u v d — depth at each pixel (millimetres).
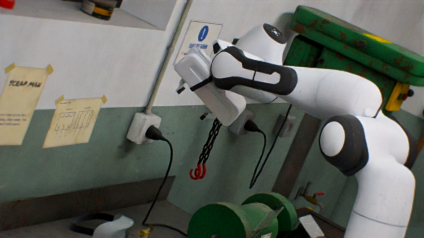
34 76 2369
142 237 2710
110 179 2912
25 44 2286
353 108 1947
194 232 2688
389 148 1907
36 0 2477
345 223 4939
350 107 1949
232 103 2359
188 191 3411
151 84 2860
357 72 3267
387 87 3226
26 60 2317
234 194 3775
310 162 4347
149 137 2868
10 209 2481
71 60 2470
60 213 2694
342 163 1875
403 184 1847
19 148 2454
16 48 2265
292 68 2058
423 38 4719
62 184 2701
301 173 4313
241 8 3119
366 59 3212
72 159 2685
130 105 2814
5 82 2286
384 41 3292
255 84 2100
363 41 3183
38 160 2549
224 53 2178
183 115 3119
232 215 2631
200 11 2907
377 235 1849
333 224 3498
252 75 2110
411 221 4776
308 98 2030
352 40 3231
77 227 2630
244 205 2807
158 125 2907
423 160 4738
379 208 1845
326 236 3338
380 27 4312
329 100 1983
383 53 3182
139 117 2848
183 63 2378
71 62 2474
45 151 2557
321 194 4409
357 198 1888
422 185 4745
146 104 2889
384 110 3250
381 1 4172
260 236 2750
